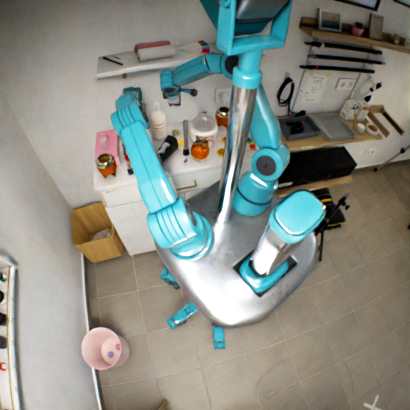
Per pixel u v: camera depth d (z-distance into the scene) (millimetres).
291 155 1799
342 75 1344
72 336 1225
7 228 865
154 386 1374
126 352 1385
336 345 1521
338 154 1844
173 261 796
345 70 1254
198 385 1391
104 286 1713
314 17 1000
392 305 1660
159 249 827
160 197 634
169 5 851
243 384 1398
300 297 1716
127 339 1527
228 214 832
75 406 958
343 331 1572
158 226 628
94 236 1915
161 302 1676
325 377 1404
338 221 1965
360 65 1295
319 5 946
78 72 979
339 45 1109
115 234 1627
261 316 724
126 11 825
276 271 754
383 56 1250
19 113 1026
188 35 985
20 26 714
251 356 1497
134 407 1291
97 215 1783
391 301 1678
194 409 1306
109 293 1688
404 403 1231
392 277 1789
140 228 1506
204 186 1331
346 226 2048
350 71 1268
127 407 1287
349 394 1325
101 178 1144
